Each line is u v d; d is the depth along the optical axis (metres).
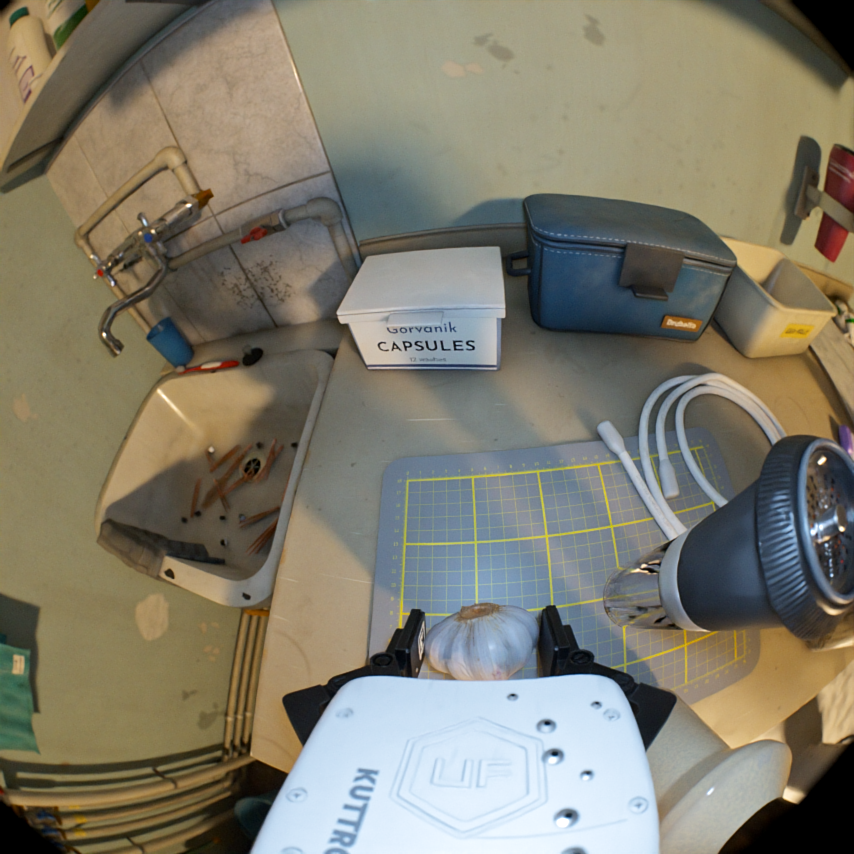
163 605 0.539
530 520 0.203
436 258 0.286
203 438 0.667
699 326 0.229
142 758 0.250
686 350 0.251
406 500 0.233
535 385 0.272
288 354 0.508
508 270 0.297
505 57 0.194
